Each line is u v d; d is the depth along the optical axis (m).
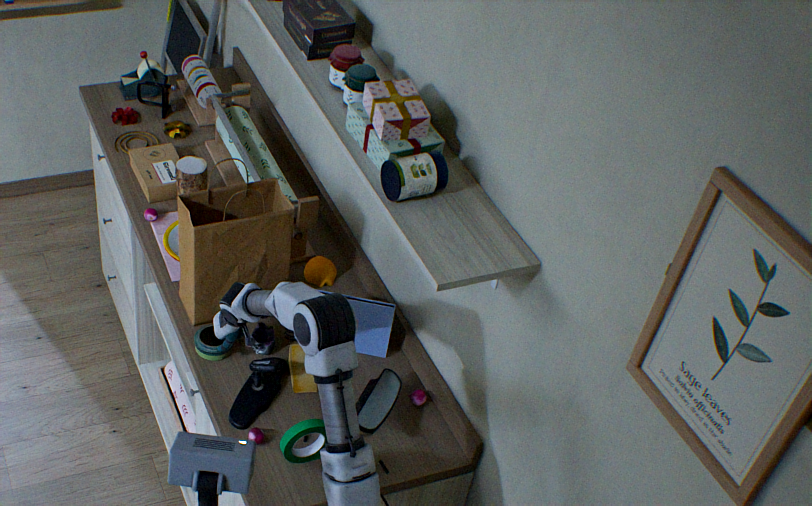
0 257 4.134
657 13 1.535
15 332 3.849
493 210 2.063
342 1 2.595
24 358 3.760
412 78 2.314
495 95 1.997
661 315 1.636
